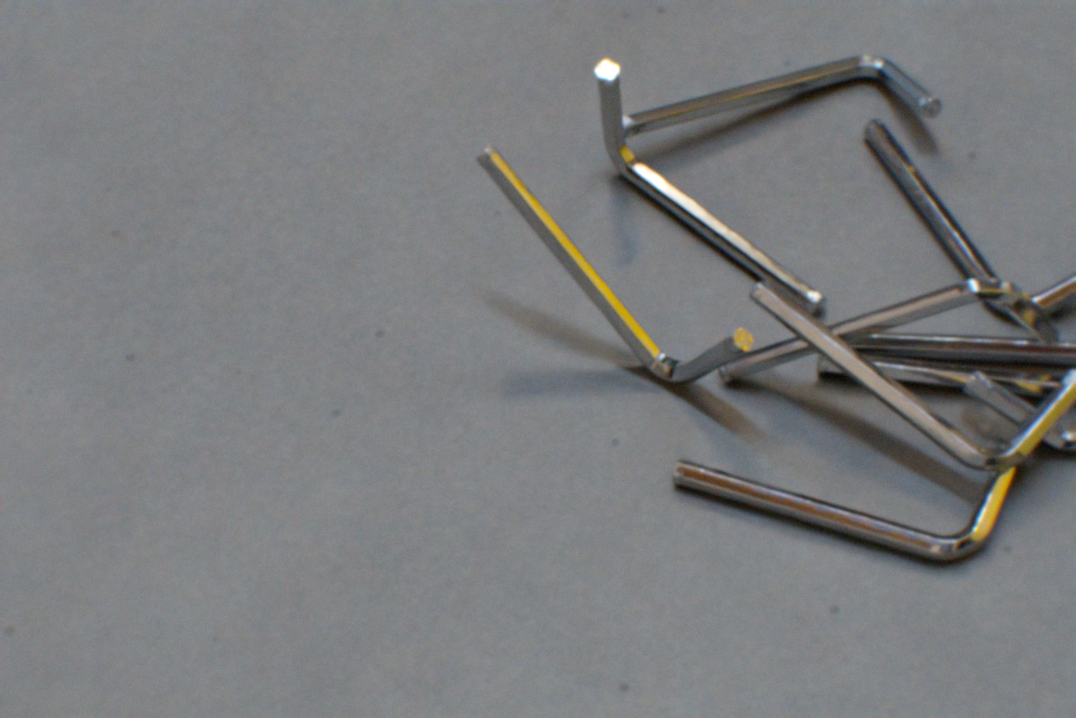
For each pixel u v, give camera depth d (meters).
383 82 0.623
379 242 0.597
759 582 0.543
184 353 0.584
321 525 0.557
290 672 0.539
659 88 0.617
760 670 0.532
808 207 0.595
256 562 0.553
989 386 0.554
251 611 0.547
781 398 0.567
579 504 0.556
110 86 0.628
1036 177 0.595
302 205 0.605
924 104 0.594
